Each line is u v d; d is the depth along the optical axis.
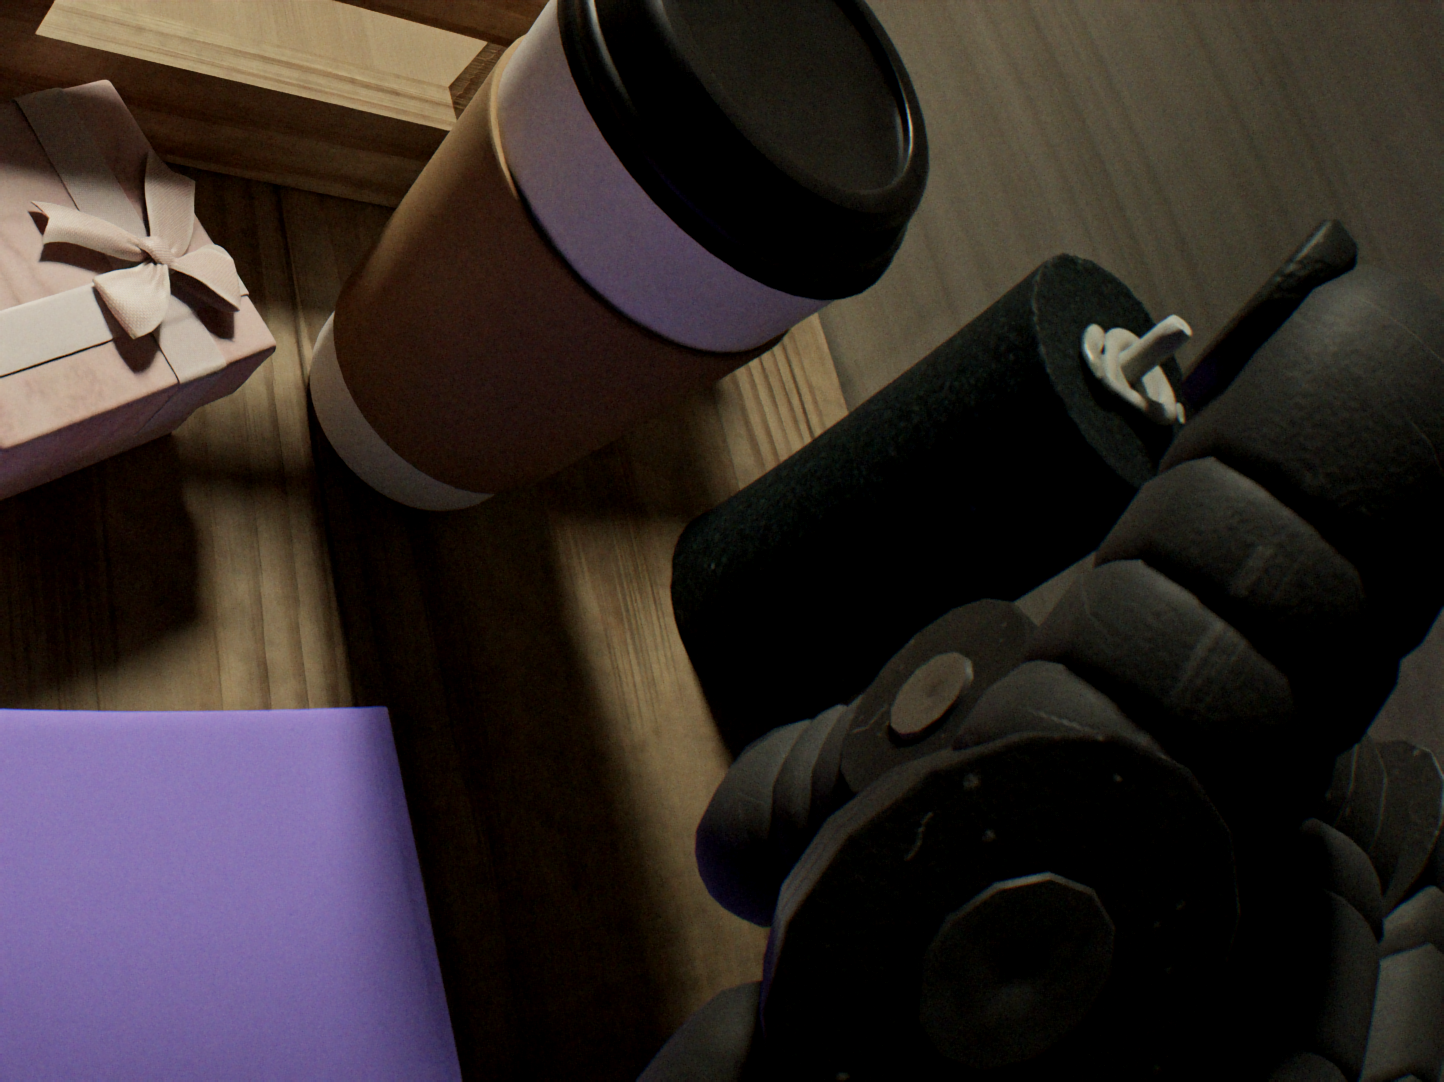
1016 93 0.333
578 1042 0.223
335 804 0.226
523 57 0.237
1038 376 0.230
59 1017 0.186
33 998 0.186
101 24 0.282
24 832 0.202
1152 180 0.293
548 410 0.243
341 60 0.305
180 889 0.206
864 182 0.217
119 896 0.202
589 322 0.226
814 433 0.344
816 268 0.210
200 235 0.255
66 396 0.225
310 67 0.300
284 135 0.302
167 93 0.289
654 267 0.216
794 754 0.089
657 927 0.244
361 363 0.266
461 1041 0.216
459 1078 0.201
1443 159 0.223
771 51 0.224
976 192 0.339
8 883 0.196
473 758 0.253
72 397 0.226
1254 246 0.264
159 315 0.236
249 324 0.249
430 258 0.248
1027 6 0.335
